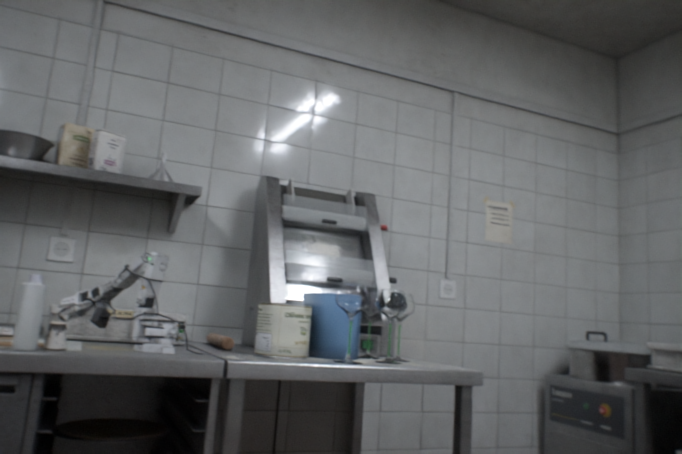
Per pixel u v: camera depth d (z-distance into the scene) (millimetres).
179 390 1832
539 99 3028
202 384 1519
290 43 2480
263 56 2442
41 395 1284
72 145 1981
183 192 1997
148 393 2070
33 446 1265
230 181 2314
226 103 2350
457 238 2709
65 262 2039
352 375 1545
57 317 1706
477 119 2848
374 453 2404
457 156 2771
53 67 2108
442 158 2735
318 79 2531
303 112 2483
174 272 2182
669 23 2899
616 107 3249
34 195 2029
